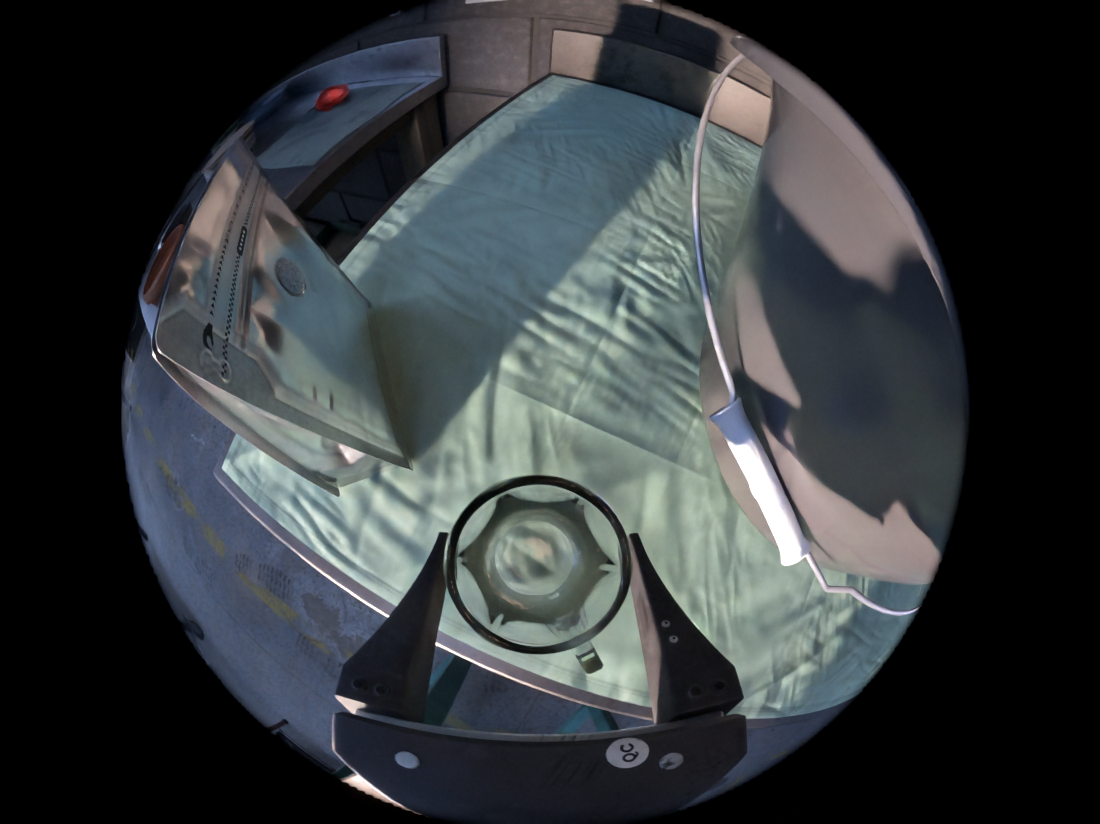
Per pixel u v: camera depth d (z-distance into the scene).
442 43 0.404
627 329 0.283
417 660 0.091
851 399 0.092
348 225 1.059
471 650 0.211
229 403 0.107
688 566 0.232
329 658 0.900
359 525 0.230
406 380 0.263
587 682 0.205
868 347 0.078
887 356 0.069
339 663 0.899
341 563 0.221
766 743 0.797
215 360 0.085
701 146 0.146
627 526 0.239
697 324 0.289
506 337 0.277
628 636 0.216
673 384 0.271
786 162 0.093
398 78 0.492
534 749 0.061
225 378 0.089
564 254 0.303
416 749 0.057
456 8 0.309
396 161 0.774
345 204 1.020
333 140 0.411
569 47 0.374
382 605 0.216
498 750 0.060
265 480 0.234
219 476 0.232
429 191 0.325
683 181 0.348
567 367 0.271
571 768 0.056
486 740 0.064
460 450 0.250
